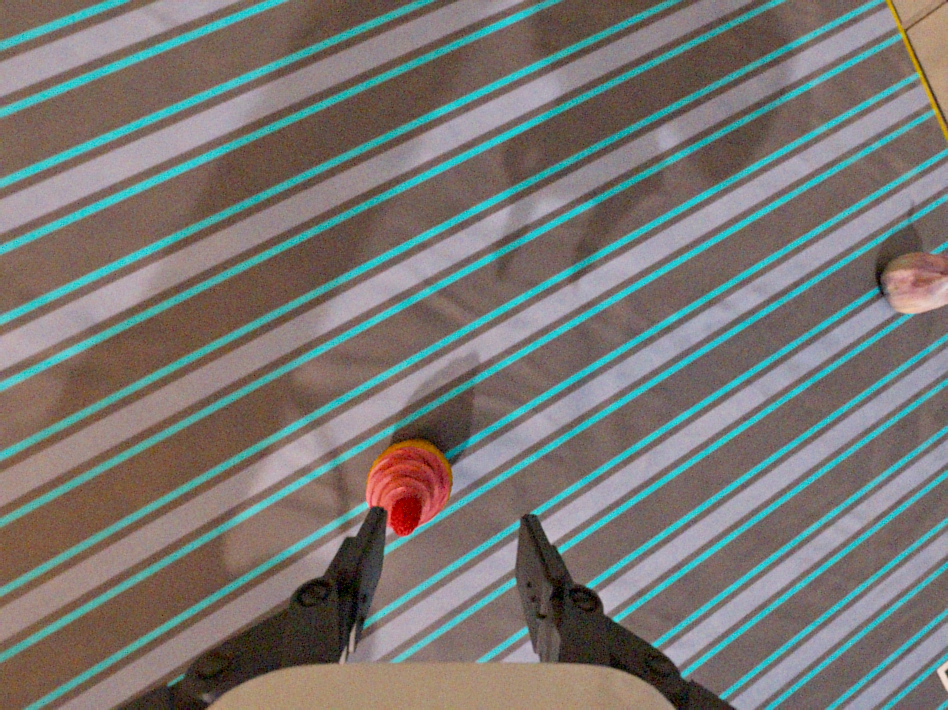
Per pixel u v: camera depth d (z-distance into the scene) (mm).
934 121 317
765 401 294
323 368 245
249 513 239
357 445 248
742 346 291
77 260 224
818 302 301
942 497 320
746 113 290
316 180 243
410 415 253
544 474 268
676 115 281
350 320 247
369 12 248
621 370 276
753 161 291
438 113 255
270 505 241
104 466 227
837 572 305
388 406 251
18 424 220
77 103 223
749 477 292
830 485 303
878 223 309
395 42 250
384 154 250
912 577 316
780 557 297
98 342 226
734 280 289
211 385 235
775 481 296
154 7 229
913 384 315
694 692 77
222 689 66
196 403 234
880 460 311
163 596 232
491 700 57
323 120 244
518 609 265
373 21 248
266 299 239
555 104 267
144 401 229
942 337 319
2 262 218
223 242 236
